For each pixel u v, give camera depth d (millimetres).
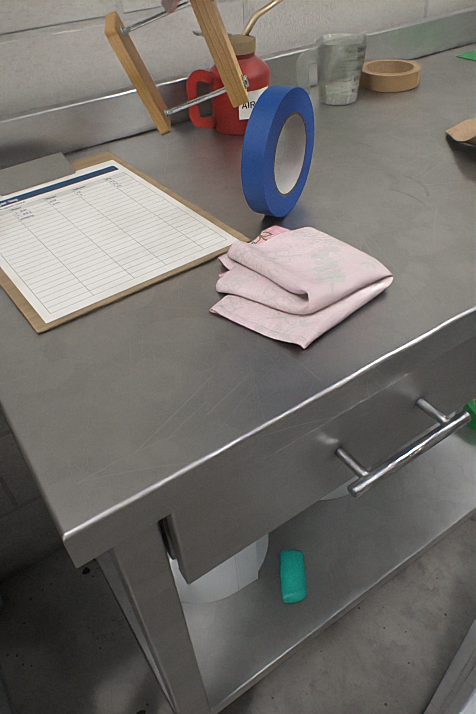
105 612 1147
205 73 735
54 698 1031
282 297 459
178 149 750
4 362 437
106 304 487
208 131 796
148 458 359
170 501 359
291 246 515
